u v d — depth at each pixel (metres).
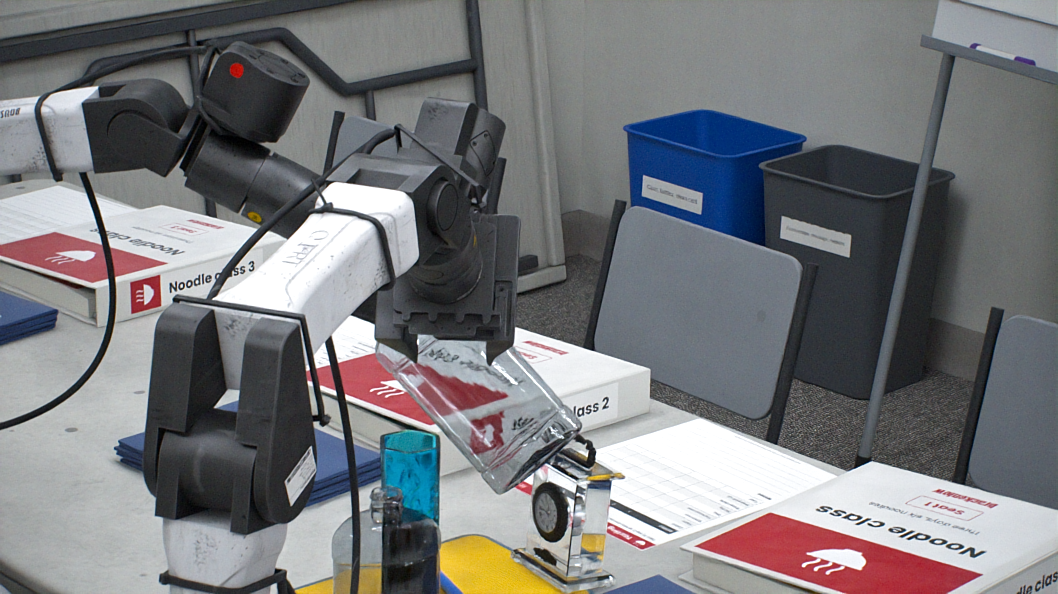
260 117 1.922
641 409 2.700
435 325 1.861
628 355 3.261
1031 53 4.117
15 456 2.565
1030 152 4.738
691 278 3.187
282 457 1.529
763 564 2.249
